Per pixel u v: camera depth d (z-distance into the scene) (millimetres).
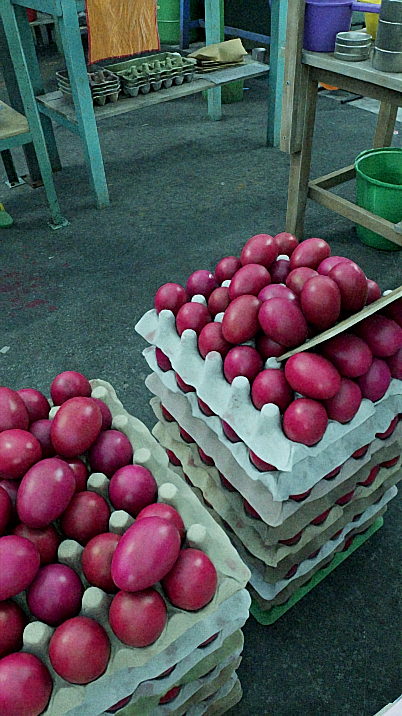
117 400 579
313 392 494
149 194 1889
